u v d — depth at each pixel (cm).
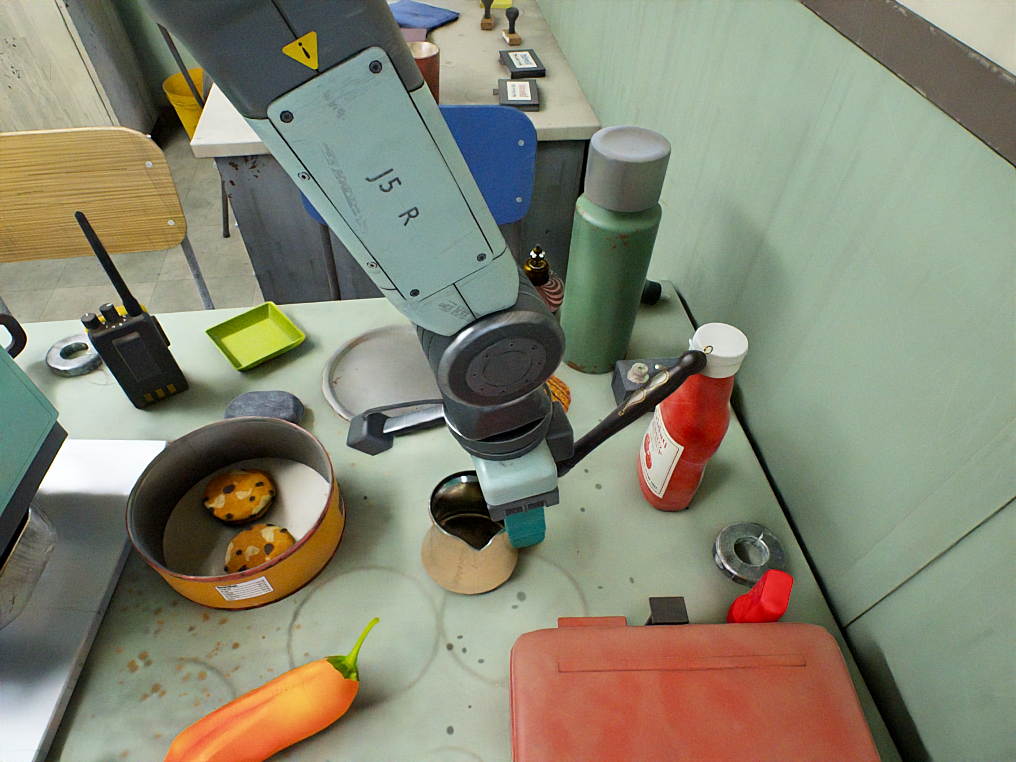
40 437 53.5
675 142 82.3
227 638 52.6
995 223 37.3
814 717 41.5
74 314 185.4
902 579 47.6
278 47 19.2
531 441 40.4
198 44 18.5
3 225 98.8
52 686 48.3
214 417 67.9
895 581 48.4
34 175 94.7
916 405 45.1
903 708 49.2
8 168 93.4
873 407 49.7
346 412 67.3
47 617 51.8
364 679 50.7
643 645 44.5
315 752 47.1
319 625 53.5
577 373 73.1
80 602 52.7
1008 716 39.6
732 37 65.3
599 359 70.7
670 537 59.5
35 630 51.1
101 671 50.6
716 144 71.2
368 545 58.4
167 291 192.8
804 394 59.0
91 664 50.9
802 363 58.8
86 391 70.0
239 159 111.9
